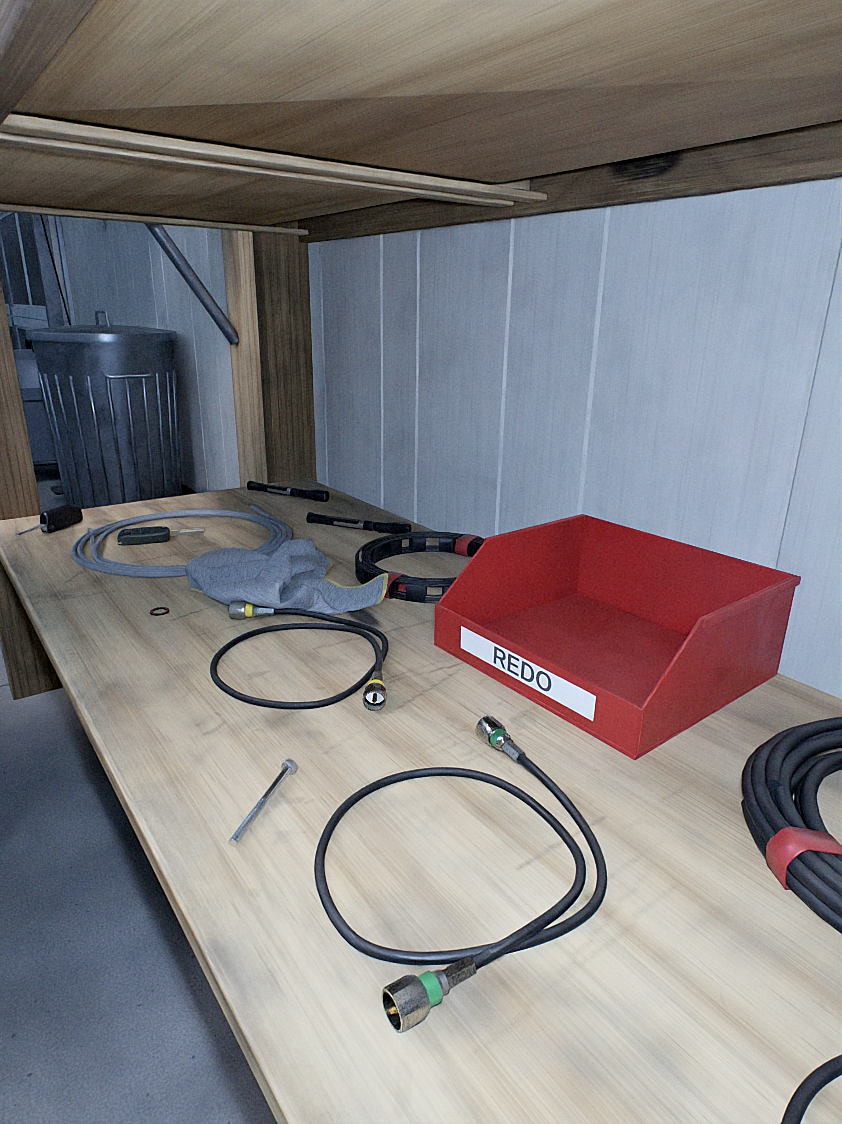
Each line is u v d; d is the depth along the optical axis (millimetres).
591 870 427
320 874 412
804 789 470
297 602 749
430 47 353
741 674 608
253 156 584
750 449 699
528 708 597
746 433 699
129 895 791
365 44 350
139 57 375
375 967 362
